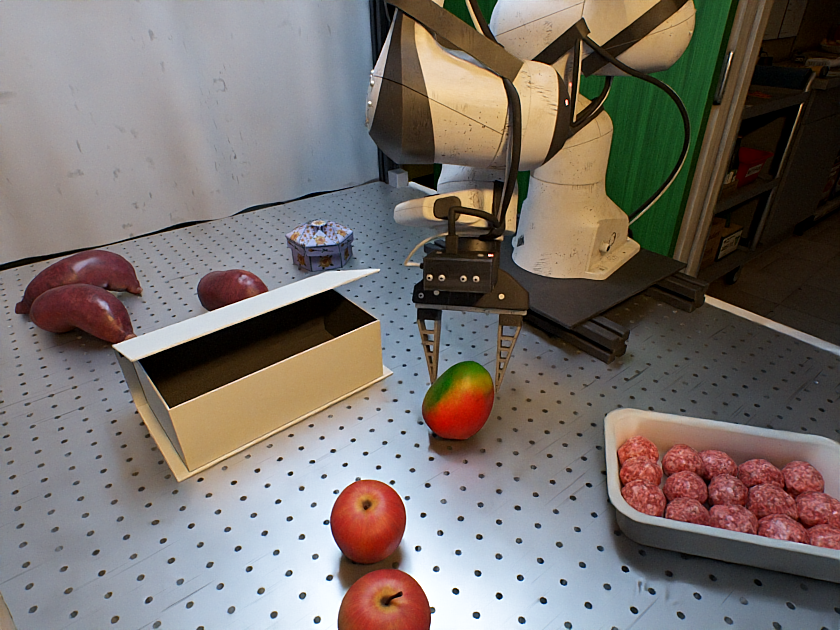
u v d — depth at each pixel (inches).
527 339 29.64
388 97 16.90
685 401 25.03
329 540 18.90
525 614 16.57
